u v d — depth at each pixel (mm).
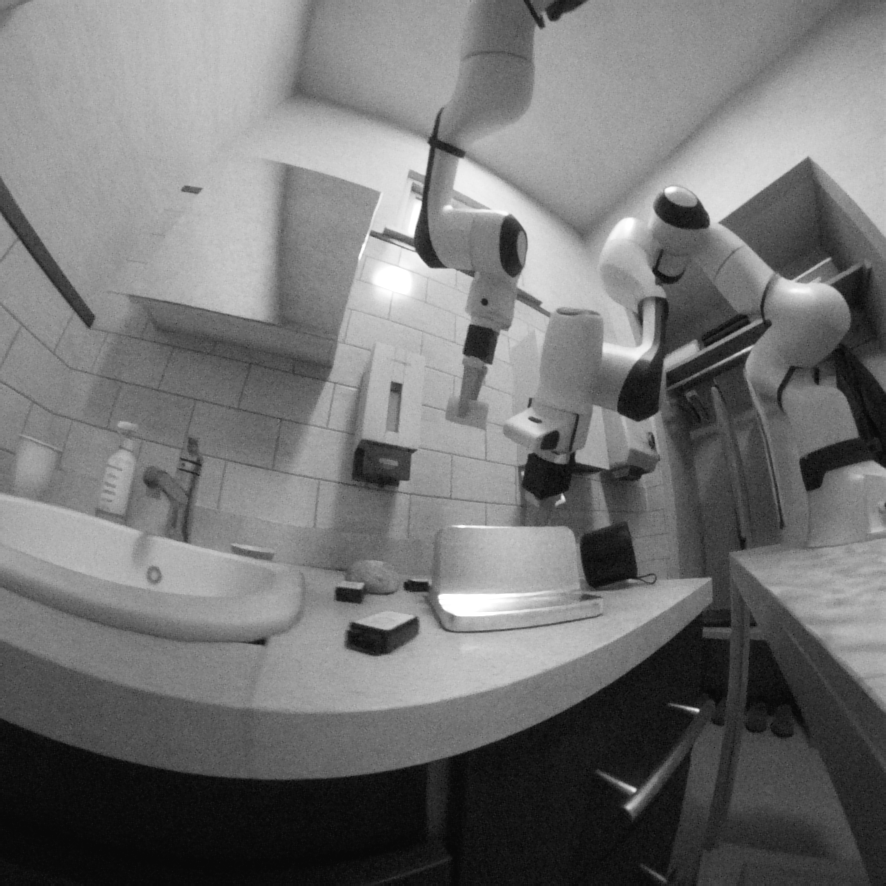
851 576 88
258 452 506
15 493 145
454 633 185
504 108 264
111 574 217
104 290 369
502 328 544
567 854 89
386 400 554
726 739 281
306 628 157
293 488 523
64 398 298
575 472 867
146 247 445
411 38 734
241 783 63
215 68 367
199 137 476
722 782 240
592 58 724
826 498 213
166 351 445
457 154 345
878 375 456
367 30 683
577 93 899
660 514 1040
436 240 405
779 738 400
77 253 259
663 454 1127
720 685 864
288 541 477
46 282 205
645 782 95
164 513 372
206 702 56
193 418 453
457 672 119
